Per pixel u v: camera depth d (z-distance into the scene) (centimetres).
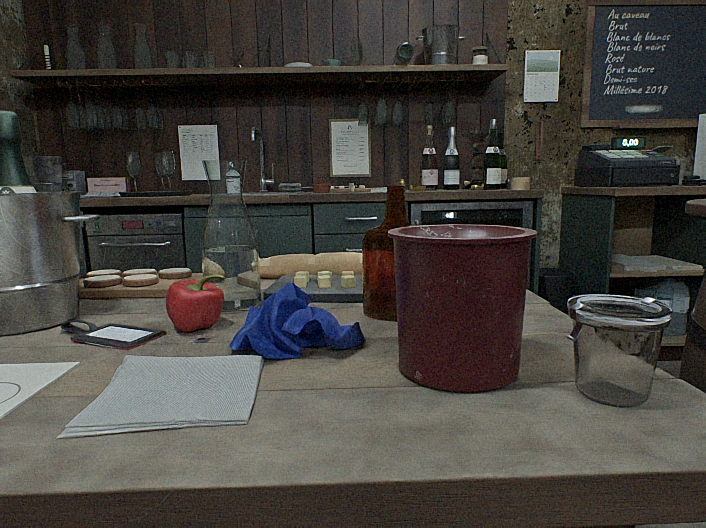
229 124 272.7
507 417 43.0
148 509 34.2
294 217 224.6
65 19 260.9
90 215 75.5
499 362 47.6
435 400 46.6
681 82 276.3
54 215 70.2
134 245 221.2
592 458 36.5
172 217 224.2
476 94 273.7
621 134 281.5
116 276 96.2
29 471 36.2
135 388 49.4
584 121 277.3
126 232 224.8
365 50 268.0
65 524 34.2
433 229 57.7
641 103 277.7
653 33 271.3
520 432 40.4
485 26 267.5
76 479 35.1
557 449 37.8
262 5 262.5
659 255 284.2
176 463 36.9
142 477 35.2
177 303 66.6
